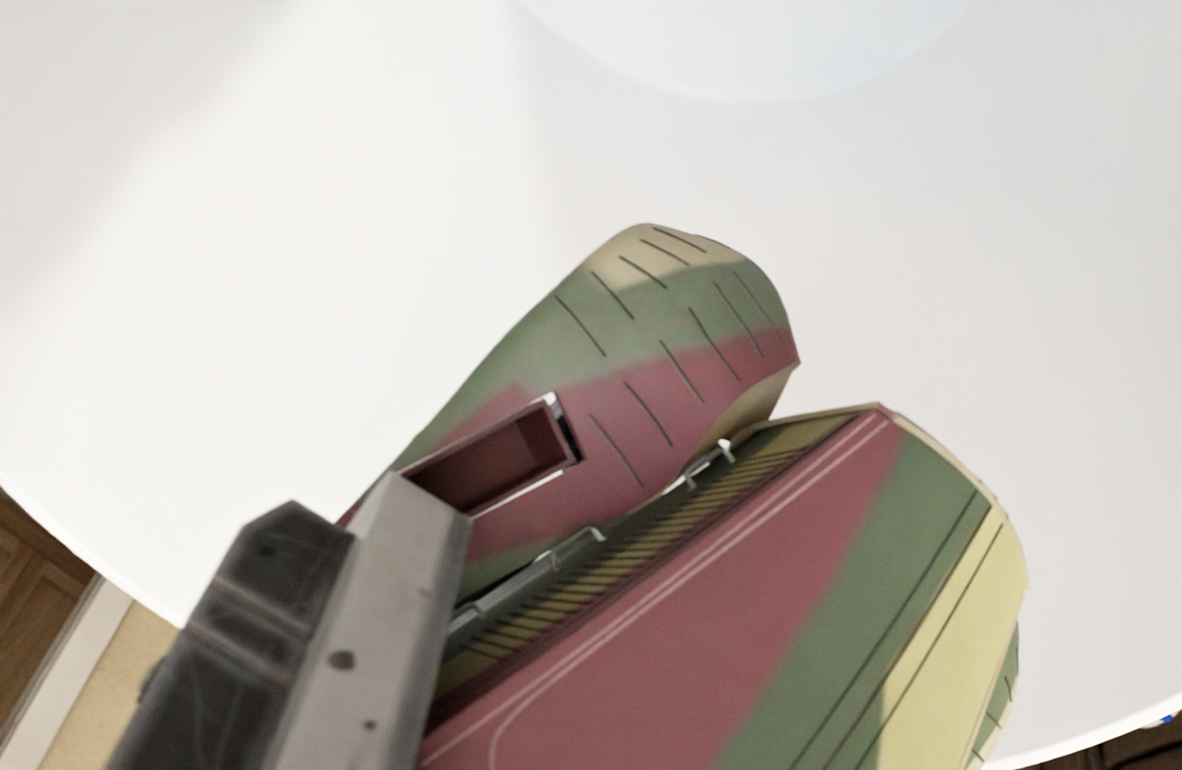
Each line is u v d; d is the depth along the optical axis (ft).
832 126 1.397
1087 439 0.718
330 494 0.863
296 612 0.180
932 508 0.225
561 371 0.270
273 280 0.924
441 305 1.064
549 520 0.277
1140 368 0.695
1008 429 0.806
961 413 0.864
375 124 1.116
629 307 0.273
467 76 1.296
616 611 0.202
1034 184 0.962
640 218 1.285
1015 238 0.948
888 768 0.207
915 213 1.128
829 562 0.214
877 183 1.227
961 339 0.929
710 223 1.283
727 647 0.202
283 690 0.165
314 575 0.191
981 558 0.227
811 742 0.199
